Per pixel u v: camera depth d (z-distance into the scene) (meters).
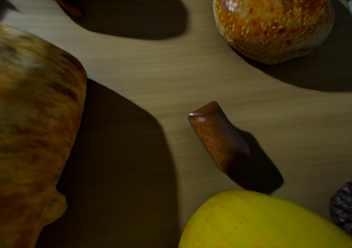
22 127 0.076
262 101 0.137
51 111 0.085
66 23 0.144
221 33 0.140
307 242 0.055
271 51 0.128
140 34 0.147
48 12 0.145
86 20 0.146
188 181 0.116
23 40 0.089
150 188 0.113
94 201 0.109
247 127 0.130
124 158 0.117
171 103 0.131
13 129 0.074
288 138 0.130
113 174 0.114
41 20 0.143
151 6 0.156
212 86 0.138
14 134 0.074
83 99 0.105
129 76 0.135
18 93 0.078
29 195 0.076
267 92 0.140
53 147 0.084
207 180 0.117
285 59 0.138
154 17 0.153
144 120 0.126
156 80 0.136
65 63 0.097
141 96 0.131
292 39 0.120
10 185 0.071
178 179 0.116
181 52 0.145
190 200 0.113
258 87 0.141
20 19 0.141
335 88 0.144
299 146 0.129
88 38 0.142
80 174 0.113
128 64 0.138
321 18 0.120
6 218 0.069
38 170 0.079
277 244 0.055
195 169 0.118
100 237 0.104
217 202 0.082
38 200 0.080
